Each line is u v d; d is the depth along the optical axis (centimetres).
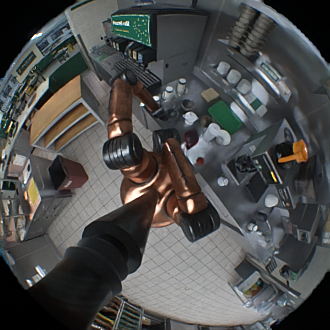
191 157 99.1
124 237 6.9
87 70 188.2
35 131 92.9
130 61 102.5
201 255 172.3
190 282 162.3
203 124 99.7
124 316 84.7
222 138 103.2
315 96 21.2
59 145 156.4
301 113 42.9
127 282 154.6
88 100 132.0
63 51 145.2
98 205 173.9
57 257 128.9
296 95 38.2
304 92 29.4
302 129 49.3
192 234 30.3
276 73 35.7
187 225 31.5
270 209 97.6
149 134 193.9
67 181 125.1
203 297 154.9
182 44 62.7
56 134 126.9
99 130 190.1
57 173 133.9
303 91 29.8
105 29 76.2
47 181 110.7
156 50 59.5
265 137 64.1
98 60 111.8
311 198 59.5
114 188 179.5
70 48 214.4
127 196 50.1
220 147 101.9
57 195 119.6
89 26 55.5
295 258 52.5
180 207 38.9
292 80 33.0
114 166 35.7
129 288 151.9
